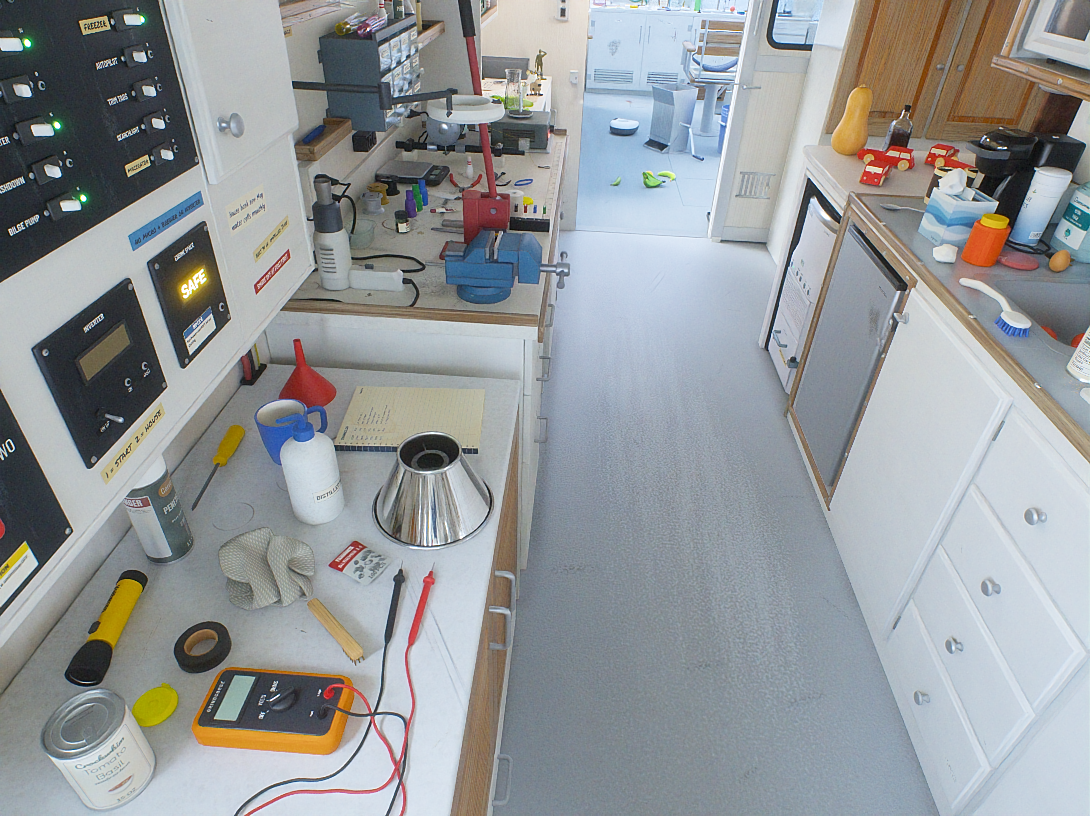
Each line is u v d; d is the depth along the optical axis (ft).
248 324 3.503
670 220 14.866
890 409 5.982
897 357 5.916
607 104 24.280
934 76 10.466
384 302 4.889
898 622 5.637
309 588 3.141
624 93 25.870
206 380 3.132
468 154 8.049
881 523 6.010
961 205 5.892
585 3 11.795
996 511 4.440
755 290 12.122
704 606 6.412
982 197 5.979
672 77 25.365
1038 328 4.864
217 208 3.130
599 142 19.983
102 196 2.338
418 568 3.321
